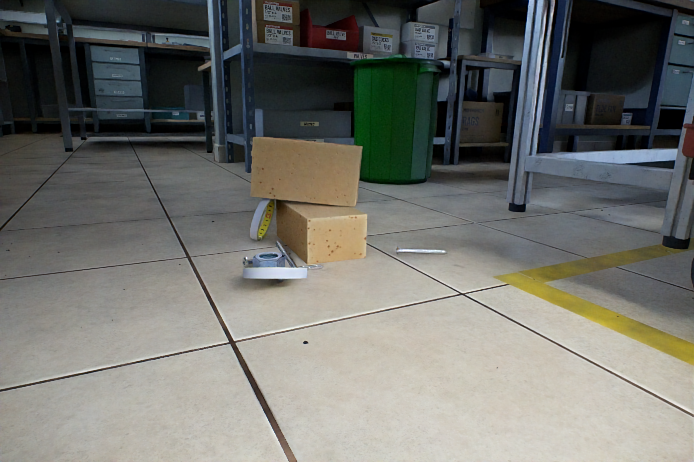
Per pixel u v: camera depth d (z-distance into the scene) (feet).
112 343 1.425
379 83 4.578
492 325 1.606
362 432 1.049
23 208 3.330
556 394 1.209
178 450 0.981
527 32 3.257
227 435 1.030
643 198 4.324
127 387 1.200
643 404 1.173
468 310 1.728
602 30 9.094
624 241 2.762
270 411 1.122
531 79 3.276
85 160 6.576
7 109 12.922
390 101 4.586
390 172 4.785
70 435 1.018
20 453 0.961
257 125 5.770
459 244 2.622
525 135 3.376
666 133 8.610
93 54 13.774
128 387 1.200
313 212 2.280
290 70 6.782
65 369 1.277
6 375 1.241
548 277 2.099
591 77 9.406
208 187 4.426
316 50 5.578
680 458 0.986
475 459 0.973
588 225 3.163
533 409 1.145
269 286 1.924
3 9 13.999
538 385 1.249
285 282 1.974
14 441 0.995
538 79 3.278
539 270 2.194
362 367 1.321
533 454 0.990
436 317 1.662
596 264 2.303
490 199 4.090
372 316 1.659
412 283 1.993
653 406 1.165
